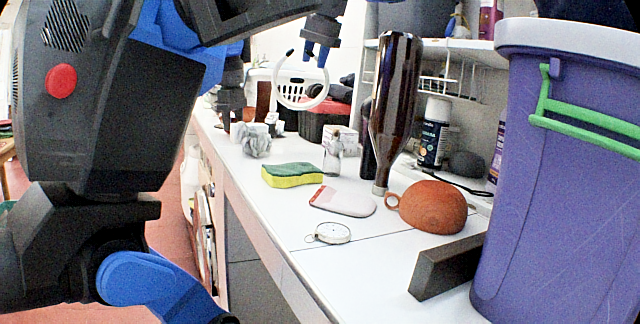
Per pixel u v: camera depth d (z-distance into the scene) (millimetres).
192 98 356
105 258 327
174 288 442
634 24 115
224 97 875
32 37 166
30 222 242
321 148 908
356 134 840
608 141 128
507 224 236
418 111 996
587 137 143
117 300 331
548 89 186
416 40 475
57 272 261
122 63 252
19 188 2123
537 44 176
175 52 302
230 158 714
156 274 394
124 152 300
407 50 477
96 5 218
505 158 244
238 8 237
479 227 480
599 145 138
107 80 246
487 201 557
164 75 305
